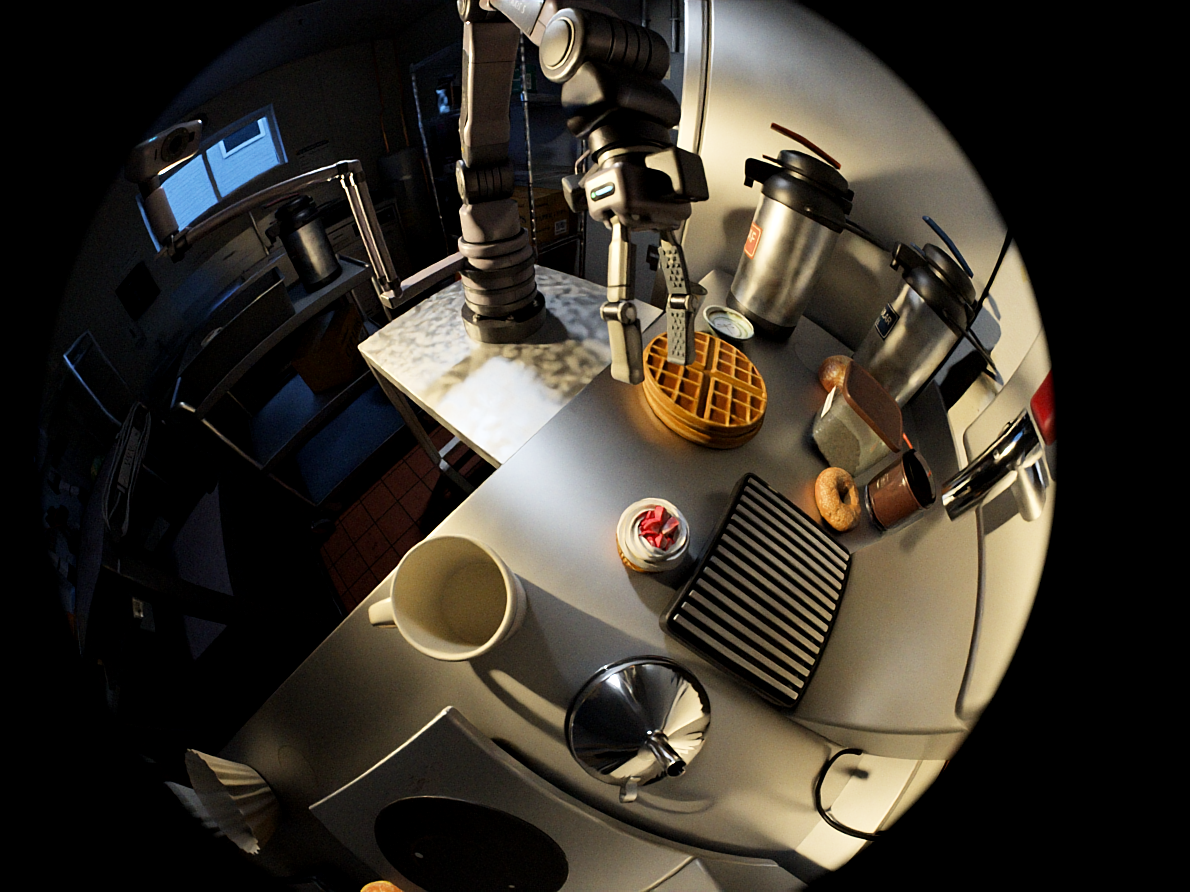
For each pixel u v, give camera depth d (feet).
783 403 1.163
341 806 0.296
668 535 0.757
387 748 0.526
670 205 0.372
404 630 0.491
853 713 0.246
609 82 0.220
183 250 0.374
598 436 1.098
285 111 2.001
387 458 4.550
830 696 0.360
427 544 0.592
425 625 0.597
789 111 0.626
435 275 1.587
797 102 0.524
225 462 3.274
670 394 1.037
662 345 1.189
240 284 3.671
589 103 0.271
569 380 1.882
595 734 0.513
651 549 0.707
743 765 0.436
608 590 0.811
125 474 0.578
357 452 4.044
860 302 1.228
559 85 2.619
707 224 1.775
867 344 1.064
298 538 3.155
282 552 3.030
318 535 3.638
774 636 0.578
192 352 1.724
